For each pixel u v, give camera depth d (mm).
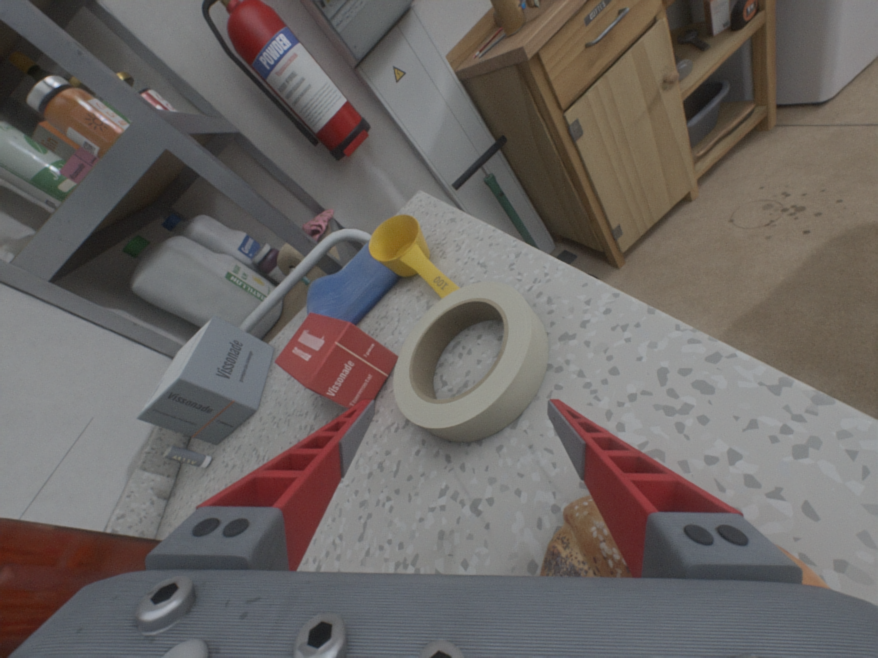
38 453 387
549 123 931
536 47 778
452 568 166
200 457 415
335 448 102
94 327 560
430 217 441
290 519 75
